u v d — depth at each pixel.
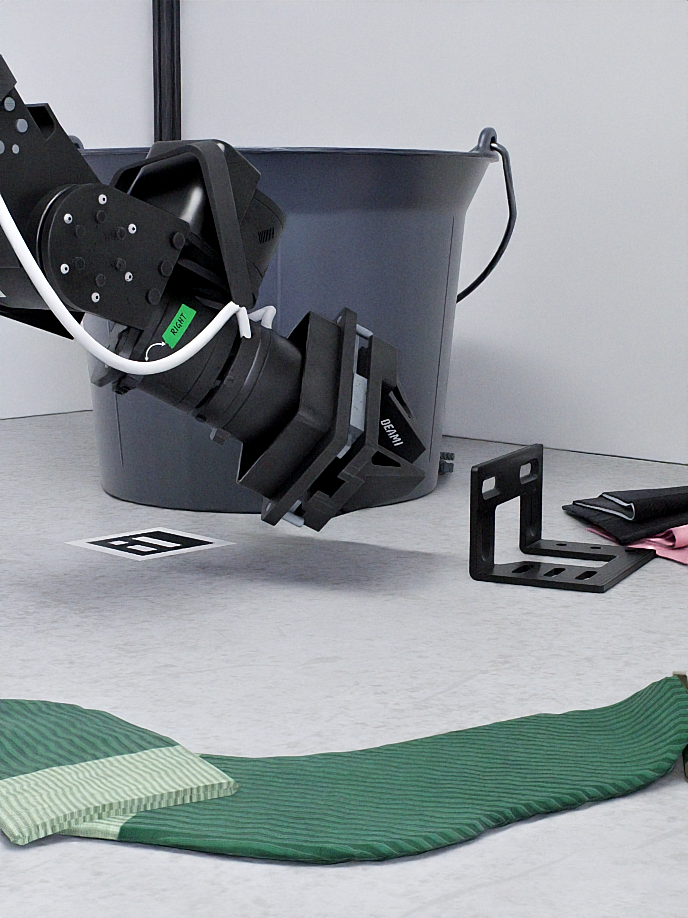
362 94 1.465
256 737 0.600
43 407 1.576
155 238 0.765
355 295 1.033
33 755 0.554
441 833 0.493
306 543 0.958
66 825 0.499
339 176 1.003
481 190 1.382
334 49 1.483
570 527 1.011
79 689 0.660
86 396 1.611
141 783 0.521
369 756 0.562
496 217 1.374
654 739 0.567
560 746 0.575
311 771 0.547
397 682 0.671
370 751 0.569
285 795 0.525
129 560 0.909
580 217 1.315
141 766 0.537
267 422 0.818
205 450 1.047
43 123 0.738
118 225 0.747
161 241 0.768
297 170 0.994
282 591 0.835
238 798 0.523
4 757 0.554
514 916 0.447
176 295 0.801
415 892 0.463
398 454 0.877
